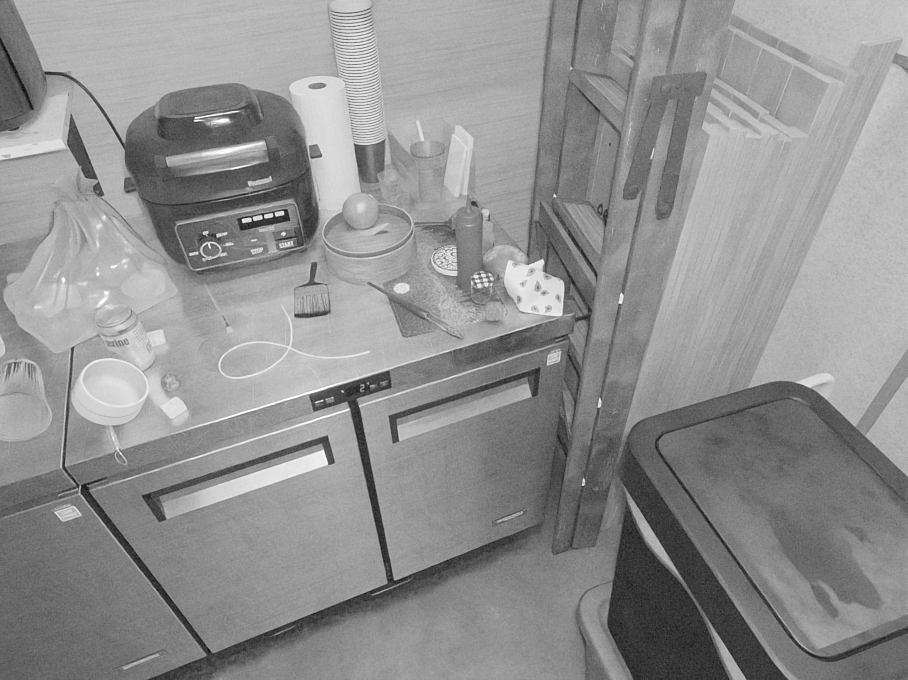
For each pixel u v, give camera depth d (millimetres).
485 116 1808
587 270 1238
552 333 1223
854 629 684
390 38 1568
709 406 924
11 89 1076
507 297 1251
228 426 1051
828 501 801
